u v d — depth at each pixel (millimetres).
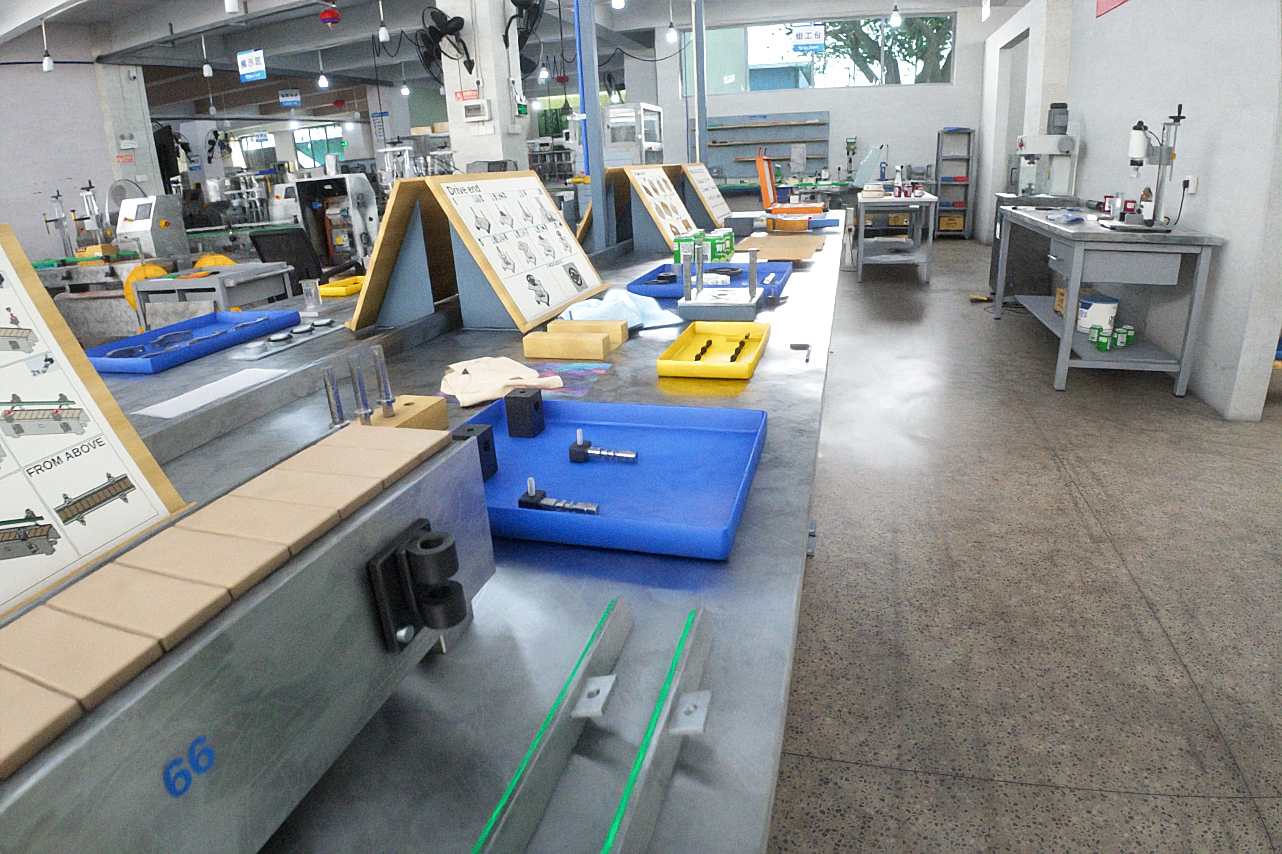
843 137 9939
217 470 748
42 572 484
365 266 5237
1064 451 2703
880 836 1188
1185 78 3281
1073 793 1226
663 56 10211
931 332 4615
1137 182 3993
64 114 7533
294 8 6808
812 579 1974
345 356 1078
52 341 561
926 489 2464
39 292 566
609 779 343
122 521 556
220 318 1602
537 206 1560
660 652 434
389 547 366
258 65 7524
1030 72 5782
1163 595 1773
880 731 1427
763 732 367
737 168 10462
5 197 6958
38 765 198
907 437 2925
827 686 1566
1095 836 1131
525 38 7488
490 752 363
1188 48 3215
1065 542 2070
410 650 395
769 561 527
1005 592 1855
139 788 226
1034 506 2297
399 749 365
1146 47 3759
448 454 429
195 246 7706
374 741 371
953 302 5515
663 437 769
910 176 9648
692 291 1440
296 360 1210
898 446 2840
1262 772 1187
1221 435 2755
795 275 1810
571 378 1013
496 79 6773
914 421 3095
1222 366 2973
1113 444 2738
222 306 3062
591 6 2092
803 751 1391
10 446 499
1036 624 1715
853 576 1977
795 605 474
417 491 395
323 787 340
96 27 7608
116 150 8161
